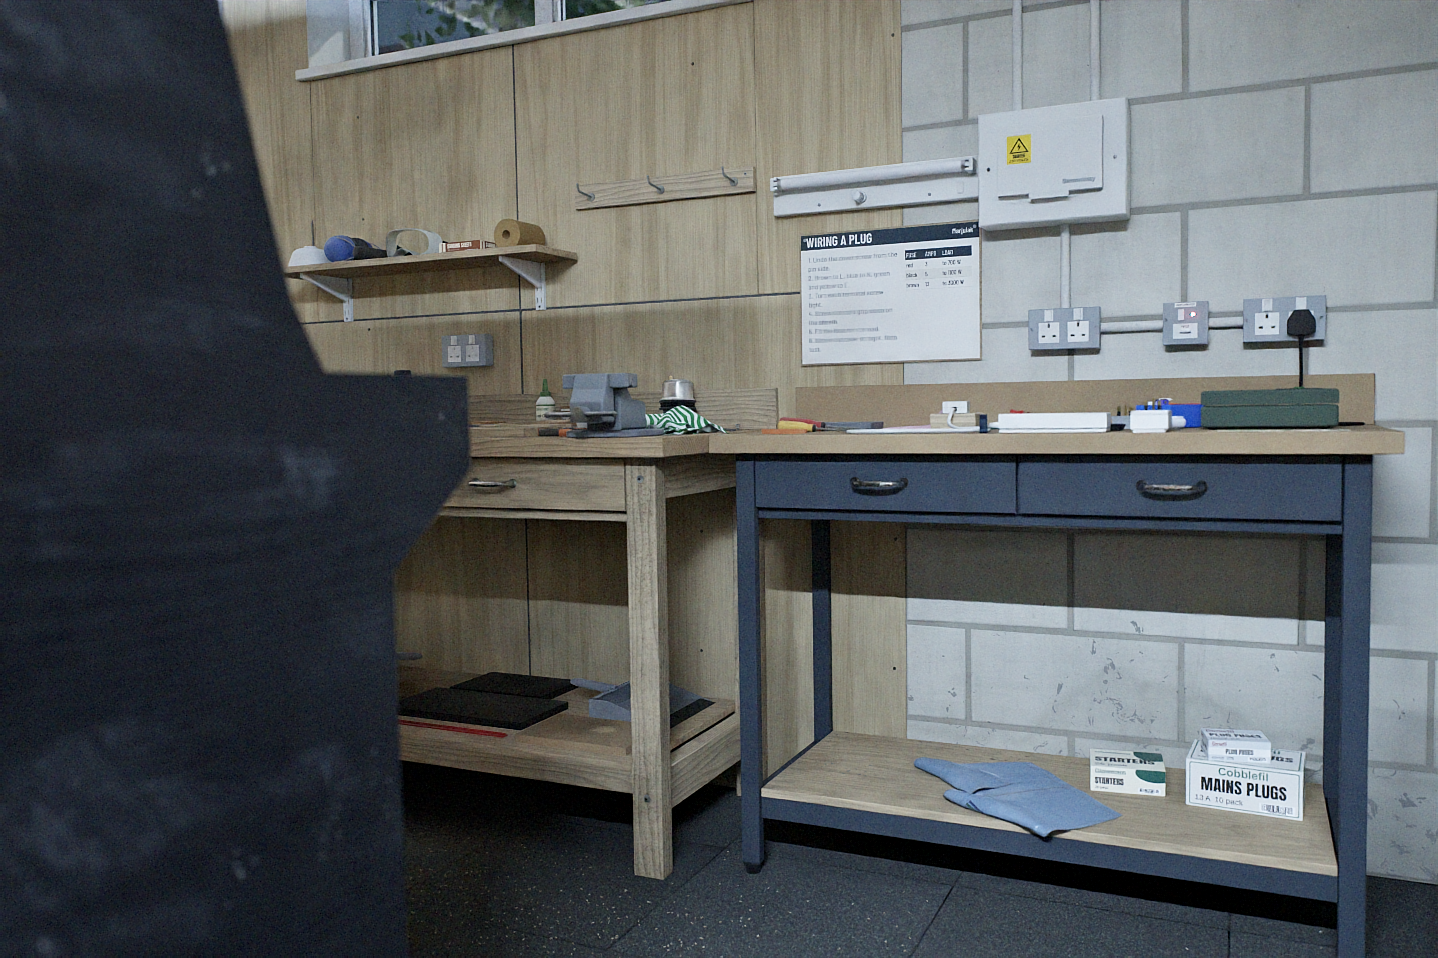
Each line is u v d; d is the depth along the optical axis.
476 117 3.054
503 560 3.103
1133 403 2.380
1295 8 2.230
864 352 2.632
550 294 2.987
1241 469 1.898
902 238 2.578
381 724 1.043
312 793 0.967
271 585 0.924
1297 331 2.205
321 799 0.976
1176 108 2.330
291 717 0.945
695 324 2.817
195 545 0.857
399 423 1.062
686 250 2.814
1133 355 2.392
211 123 0.867
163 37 0.828
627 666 2.957
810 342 2.686
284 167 3.349
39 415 0.745
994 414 2.503
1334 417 1.960
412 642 3.253
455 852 2.465
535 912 2.164
